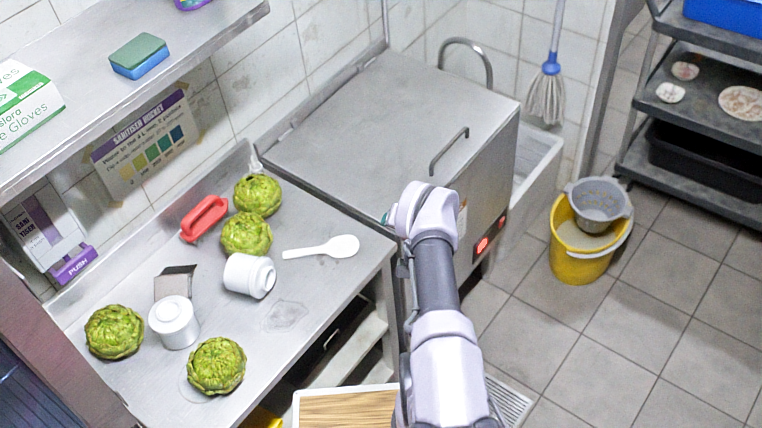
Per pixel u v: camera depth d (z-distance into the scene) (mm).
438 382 757
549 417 2369
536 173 2664
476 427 731
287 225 1843
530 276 2744
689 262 2740
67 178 1516
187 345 1612
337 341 2018
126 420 1248
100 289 1714
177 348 1608
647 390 2409
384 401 1373
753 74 2651
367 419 1351
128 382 1574
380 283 1890
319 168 1947
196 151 1807
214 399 1533
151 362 1603
